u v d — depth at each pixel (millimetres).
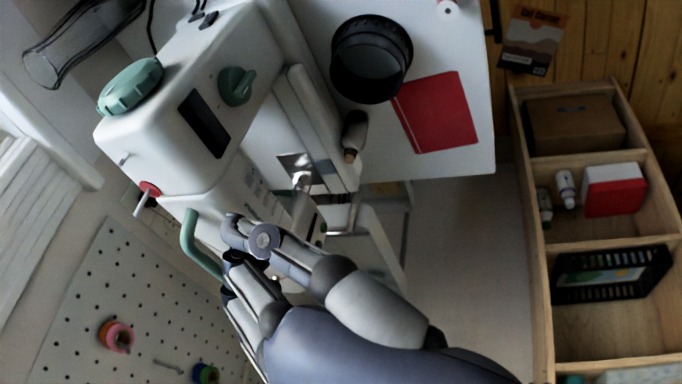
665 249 742
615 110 1157
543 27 1105
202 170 342
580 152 1132
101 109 297
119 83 299
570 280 972
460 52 481
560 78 1248
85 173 481
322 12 473
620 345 839
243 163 405
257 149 609
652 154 903
